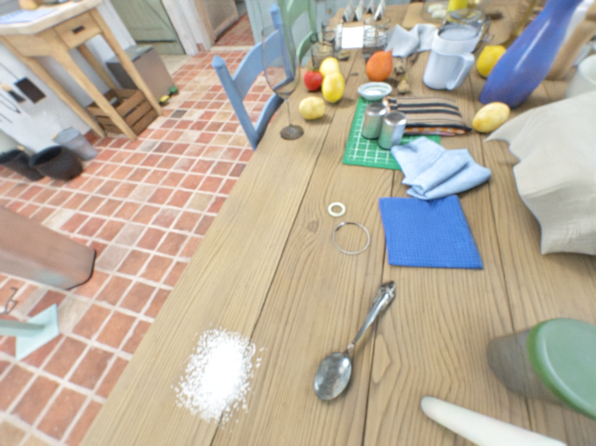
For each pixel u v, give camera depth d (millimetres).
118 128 2087
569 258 354
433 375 294
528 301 328
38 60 1729
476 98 605
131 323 1143
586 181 278
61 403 986
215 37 3173
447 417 217
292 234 437
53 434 929
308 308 358
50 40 1432
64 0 1470
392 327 329
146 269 1308
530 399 271
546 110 359
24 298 1296
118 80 2191
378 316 340
